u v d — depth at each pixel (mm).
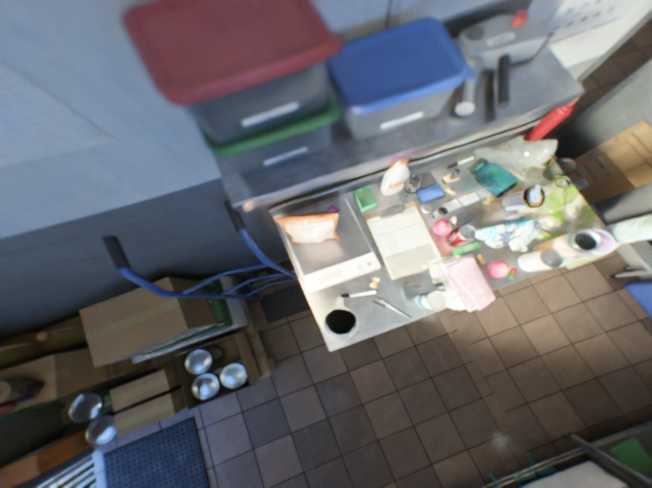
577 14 594
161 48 272
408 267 924
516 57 487
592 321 1743
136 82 404
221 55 270
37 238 688
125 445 1573
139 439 1579
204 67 266
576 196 993
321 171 445
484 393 1635
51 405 1485
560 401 1626
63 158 488
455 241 879
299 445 1567
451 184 1010
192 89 256
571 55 728
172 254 1067
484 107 477
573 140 1823
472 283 866
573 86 486
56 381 1115
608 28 678
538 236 954
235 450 1564
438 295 788
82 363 1226
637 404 1625
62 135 445
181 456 1555
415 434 1580
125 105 431
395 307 885
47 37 332
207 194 742
